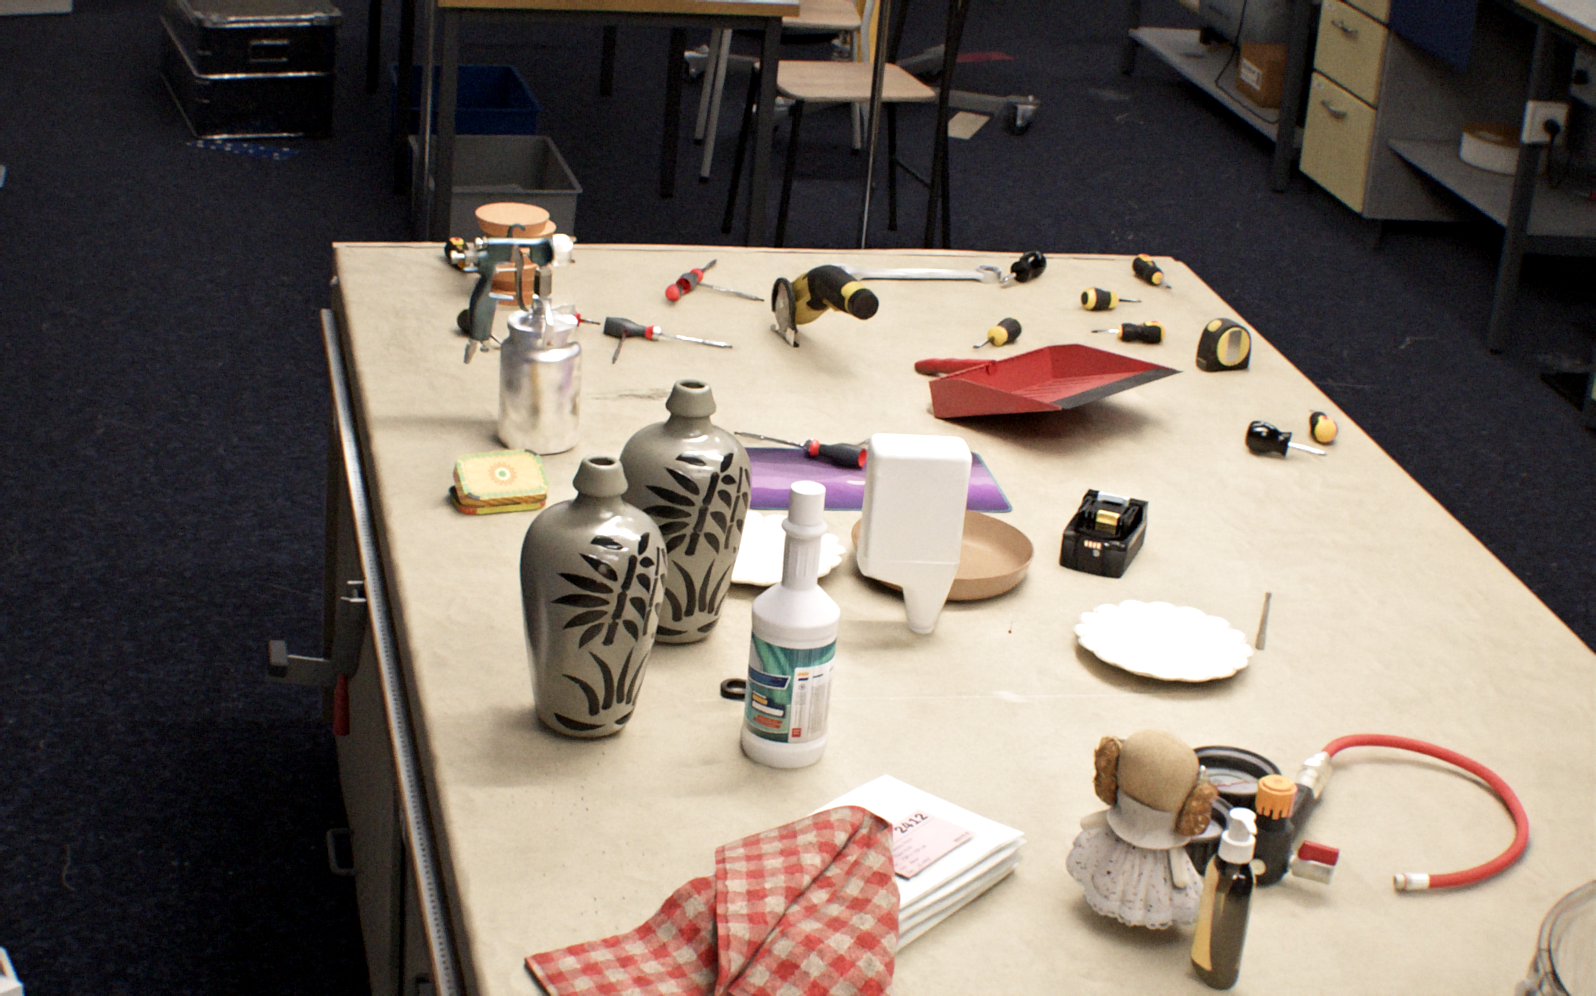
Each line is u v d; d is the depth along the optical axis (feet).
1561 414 20.384
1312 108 24.820
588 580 8.063
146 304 19.992
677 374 11.493
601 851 7.777
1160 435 11.305
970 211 23.991
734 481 8.805
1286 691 9.124
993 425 11.242
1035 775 8.428
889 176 23.016
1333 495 10.844
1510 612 9.894
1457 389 20.695
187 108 24.656
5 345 18.964
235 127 24.223
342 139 24.561
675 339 11.901
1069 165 25.761
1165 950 7.514
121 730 13.870
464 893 7.509
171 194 22.615
